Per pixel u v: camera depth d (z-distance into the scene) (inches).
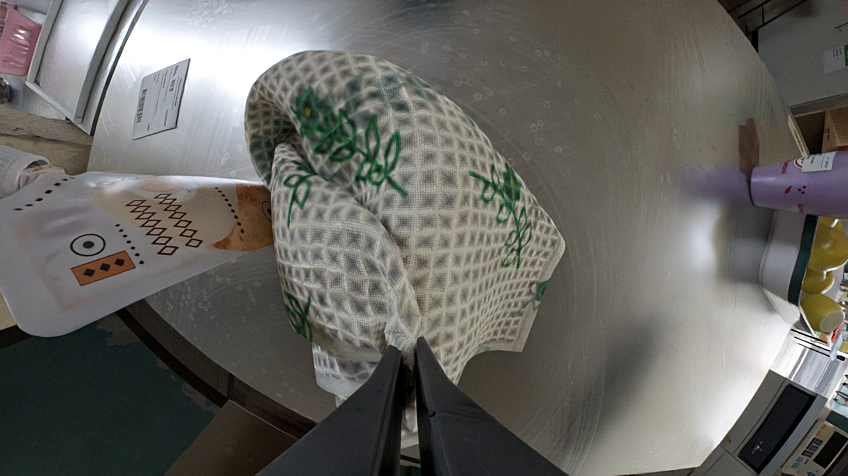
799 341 50.25
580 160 6.57
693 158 6.42
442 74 6.26
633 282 7.11
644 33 5.71
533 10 5.82
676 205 6.71
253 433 42.52
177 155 6.47
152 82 5.87
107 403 22.89
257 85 4.38
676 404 8.24
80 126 8.02
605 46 5.93
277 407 46.61
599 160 6.55
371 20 5.96
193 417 35.77
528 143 6.53
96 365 26.30
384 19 5.96
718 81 5.77
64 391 17.36
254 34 5.90
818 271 4.29
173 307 7.30
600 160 6.55
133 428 23.55
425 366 2.68
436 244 3.96
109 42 7.15
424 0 5.84
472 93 6.34
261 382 7.66
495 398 7.67
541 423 7.93
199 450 30.17
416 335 3.25
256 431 43.52
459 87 6.31
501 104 6.37
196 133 6.38
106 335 33.38
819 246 3.87
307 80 3.94
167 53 5.77
